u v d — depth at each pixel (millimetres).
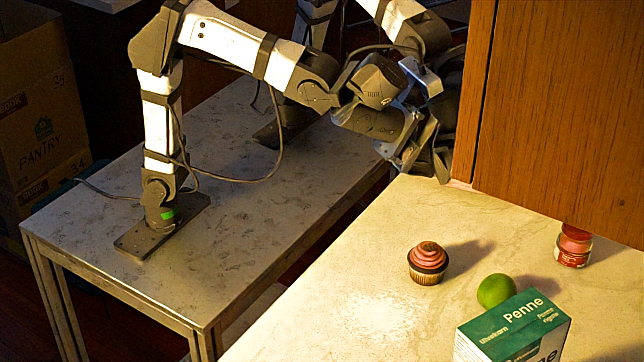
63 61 2323
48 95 2317
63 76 2343
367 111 1137
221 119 1689
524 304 889
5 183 2326
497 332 855
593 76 522
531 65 545
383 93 1094
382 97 1099
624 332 1105
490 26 549
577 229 1180
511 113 575
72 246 1357
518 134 581
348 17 4046
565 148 564
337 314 1136
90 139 2960
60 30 2267
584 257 1193
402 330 1110
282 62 1102
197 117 1696
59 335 1582
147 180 1304
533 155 583
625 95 516
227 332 1977
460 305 1150
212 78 2548
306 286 1182
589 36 509
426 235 1277
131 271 1306
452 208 1333
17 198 2357
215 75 2556
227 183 1504
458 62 1209
